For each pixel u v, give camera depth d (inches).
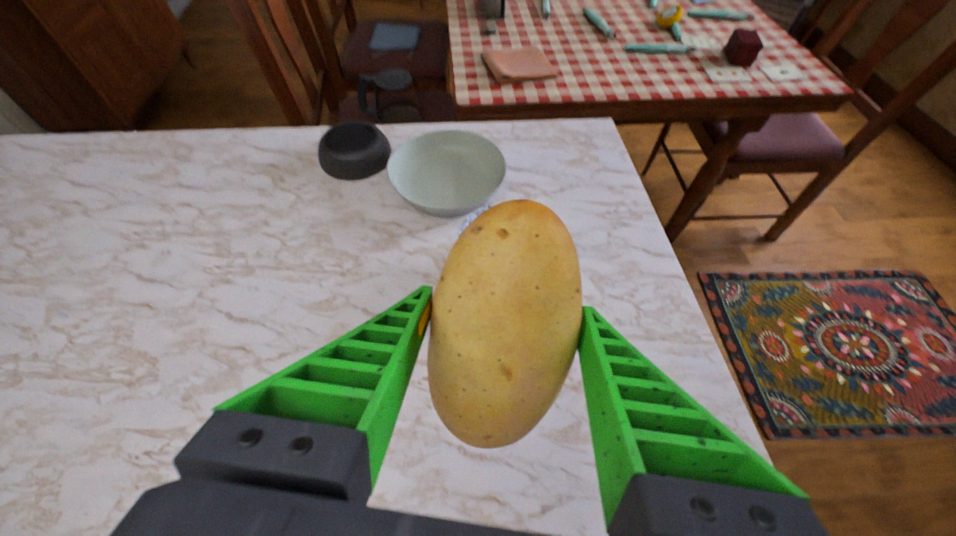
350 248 22.21
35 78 60.59
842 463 44.55
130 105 69.62
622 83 34.24
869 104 46.87
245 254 21.82
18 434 16.26
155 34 77.19
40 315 19.42
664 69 35.75
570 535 14.63
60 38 57.35
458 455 16.13
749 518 2.94
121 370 17.90
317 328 19.31
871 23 87.38
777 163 49.38
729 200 68.67
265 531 2.36
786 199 59.42
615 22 41.06
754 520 2.92
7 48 56.86
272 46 32.94
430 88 59.35
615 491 3.56
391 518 2.50
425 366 18.29
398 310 5.28
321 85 46.82
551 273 4.92
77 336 18.81
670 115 34.47
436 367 5.48
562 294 4.99
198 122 78.48
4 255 21.46
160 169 25.65
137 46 72.02
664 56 37.13
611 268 21.76
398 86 44.36
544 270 4.89
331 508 2.52
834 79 35.32
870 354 52.22
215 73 89.01
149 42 75.46
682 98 33.25
